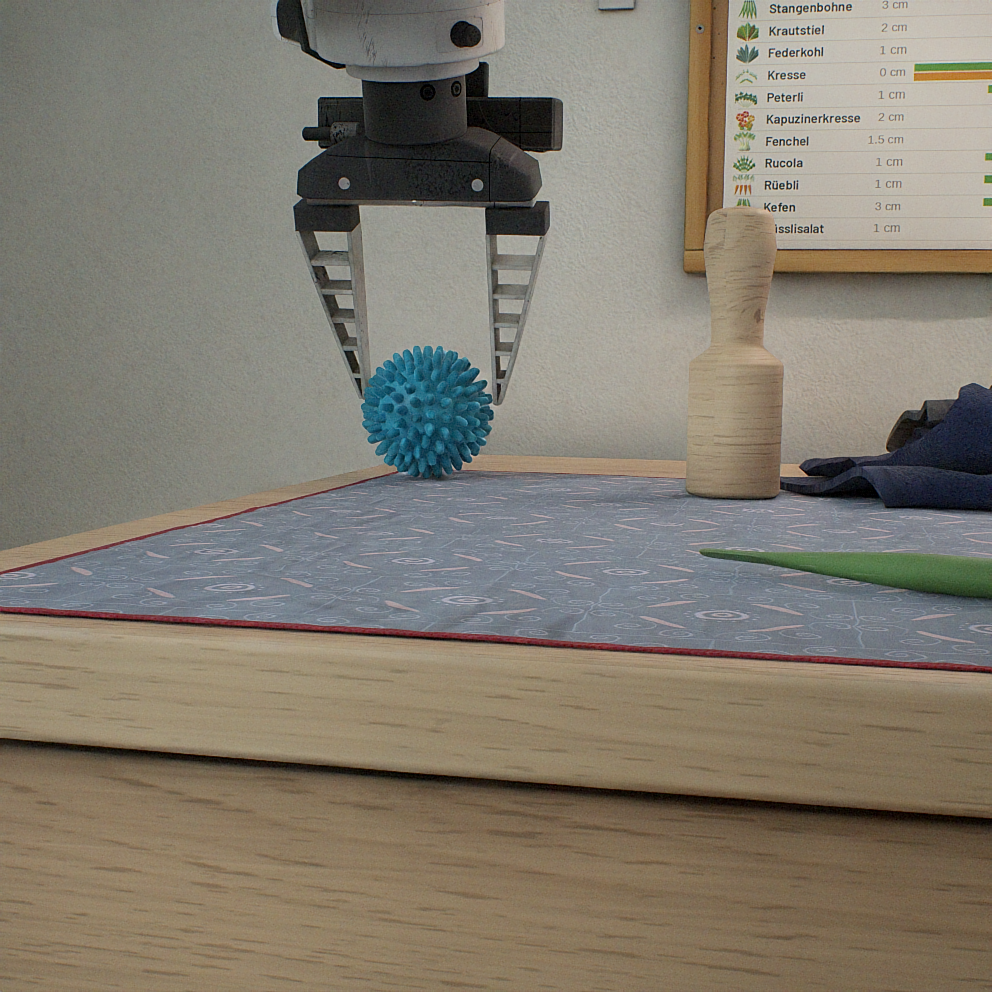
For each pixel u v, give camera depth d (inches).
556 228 37.75
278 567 16.23
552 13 37.26
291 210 39.33
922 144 35.16
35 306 41.31
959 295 35.66
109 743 12.67
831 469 28.13
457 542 18.76
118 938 13.26
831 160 35.68
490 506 23.52
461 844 12.42
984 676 11.25
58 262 41.02
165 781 13.00
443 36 24.27
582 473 31.80
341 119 28.33
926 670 11.45
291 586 14.88
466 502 24.15
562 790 12.25
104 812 13.17
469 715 11.88
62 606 13.45
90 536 19.17
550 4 37.25
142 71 39.92
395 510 22.86
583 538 19.57
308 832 12.73
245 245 39.71
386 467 32.64
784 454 36.97
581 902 12.23
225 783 12.86
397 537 19.18
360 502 23.86
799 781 11.32
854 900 11.70
